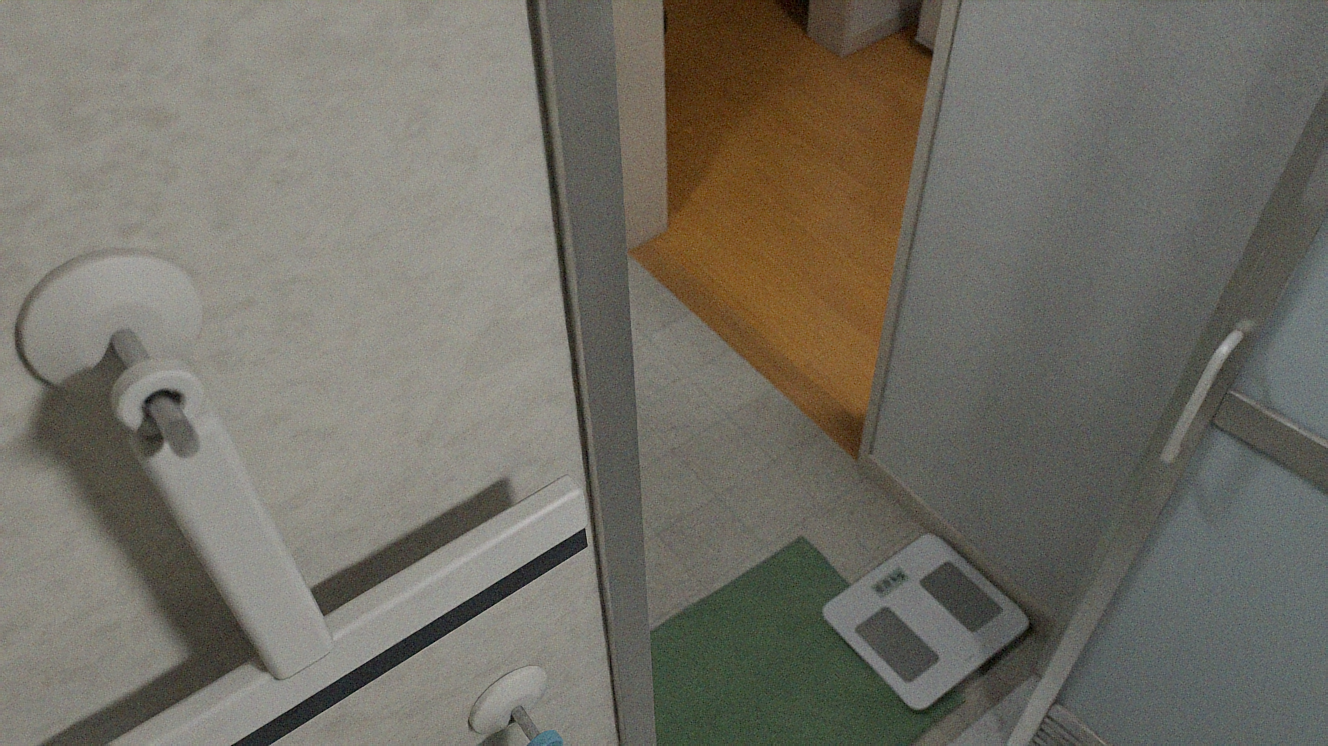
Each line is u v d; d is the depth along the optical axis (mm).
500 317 407
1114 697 1574
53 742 399
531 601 548
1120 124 1369
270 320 343
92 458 334
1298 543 1184
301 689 396
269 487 387
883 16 3321
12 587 345
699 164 2973
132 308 300
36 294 288
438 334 393
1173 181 1345
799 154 2993
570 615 583
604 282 419
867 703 1926
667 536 2182
